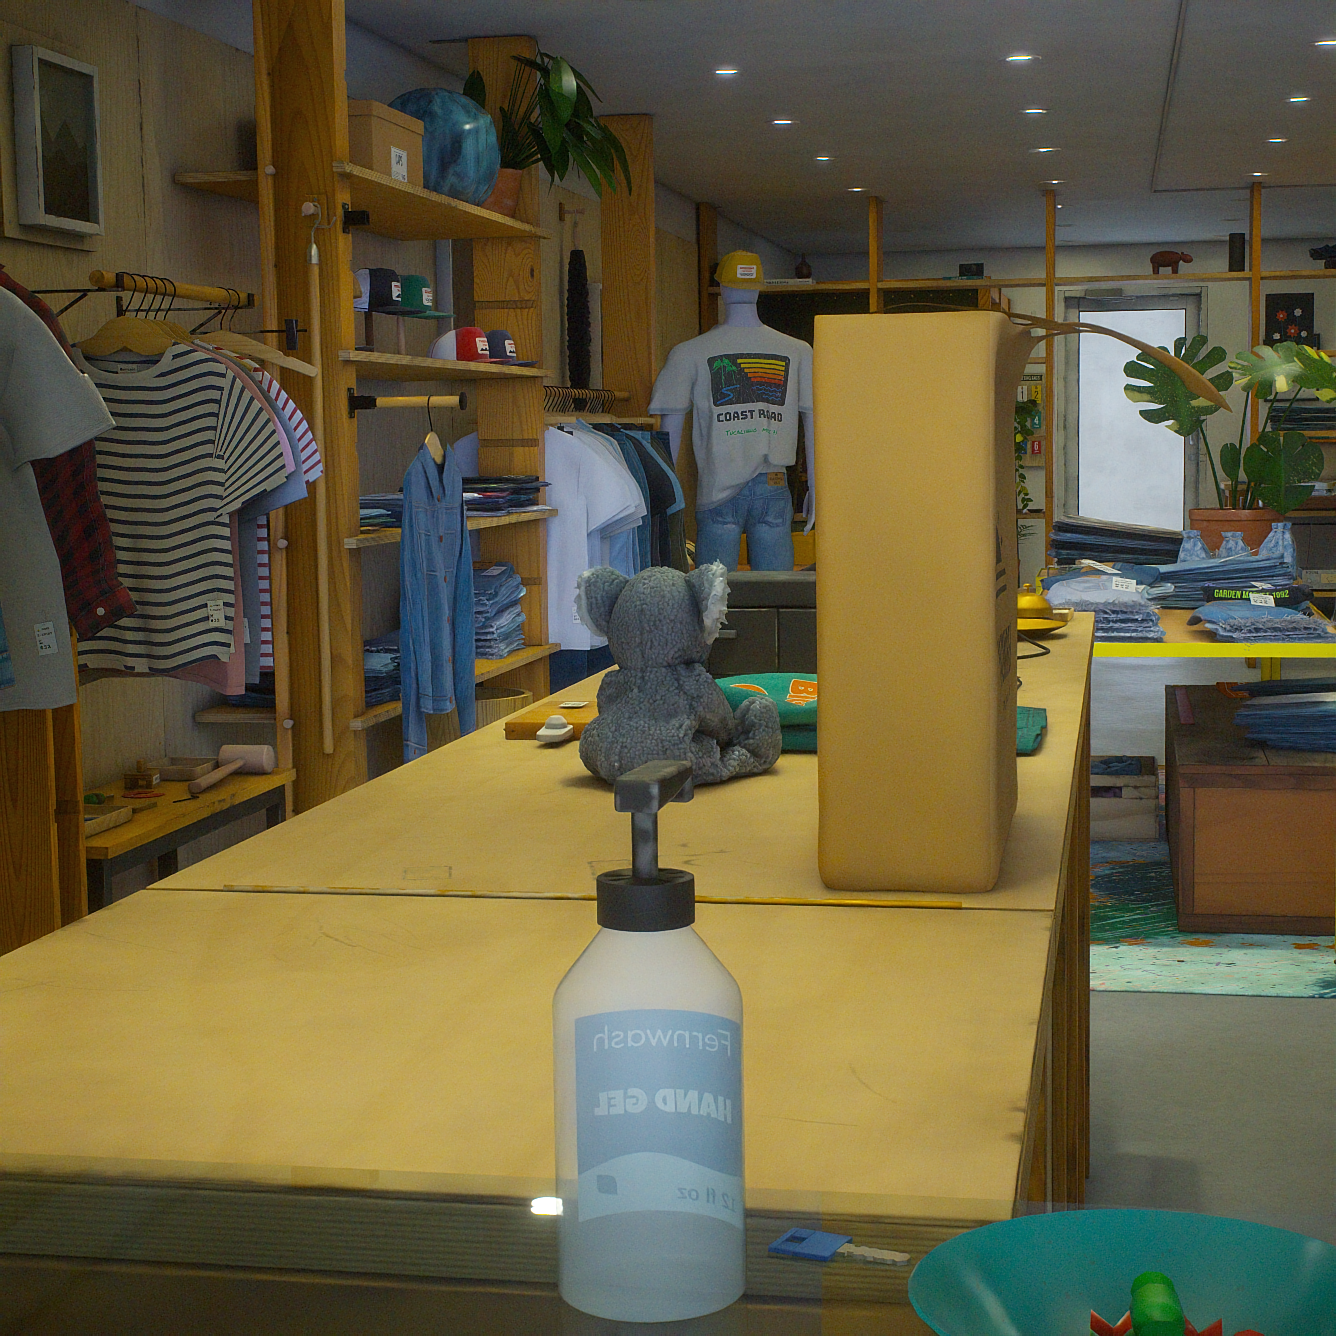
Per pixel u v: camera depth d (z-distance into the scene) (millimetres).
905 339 1503
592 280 9735
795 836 1754
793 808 1884
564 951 1377
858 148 9920
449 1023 1213
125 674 4604
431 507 5300
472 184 6513
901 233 14274
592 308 9659
